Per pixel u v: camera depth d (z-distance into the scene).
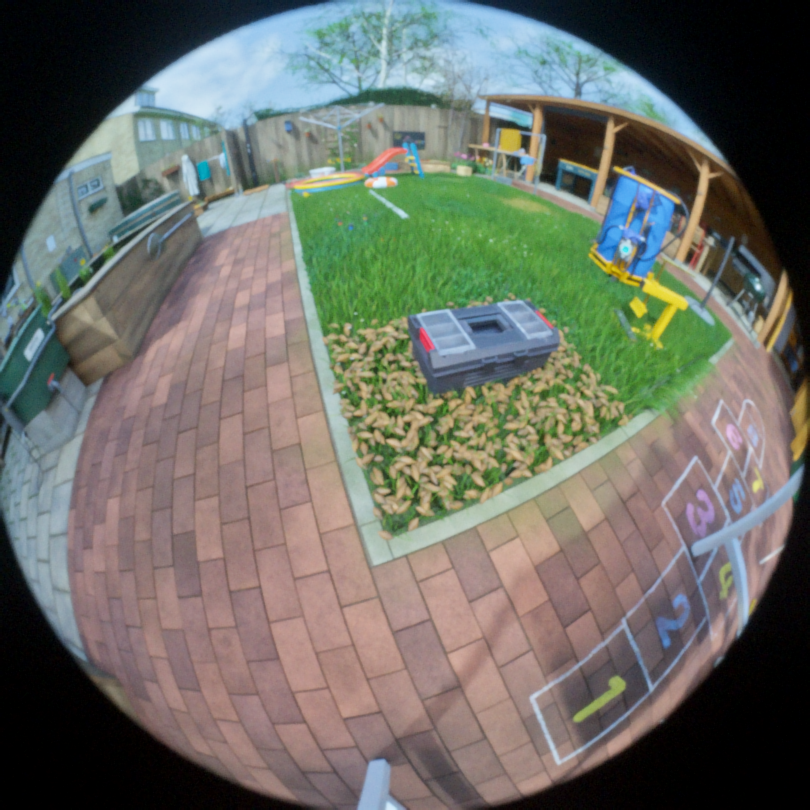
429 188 3.190
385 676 0.473
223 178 4.405
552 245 1.859
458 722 0.379
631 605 0.505
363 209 2.377
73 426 0.861
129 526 0.646
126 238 1.858
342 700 0.426
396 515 0.733
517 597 0.584
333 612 0.575
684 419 0.898
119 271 1.004
